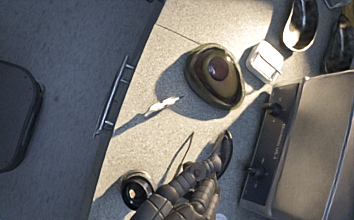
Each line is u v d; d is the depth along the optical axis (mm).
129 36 1123
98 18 1034
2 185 1064
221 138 470
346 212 360
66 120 1122
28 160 1092
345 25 533
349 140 328
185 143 472
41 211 1177
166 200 192
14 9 851
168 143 460
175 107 447
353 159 340
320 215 350
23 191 1116
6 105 800
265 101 517
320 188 358
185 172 201
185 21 408
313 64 544
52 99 1066
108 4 1029
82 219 874
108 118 990
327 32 539
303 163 394
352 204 363
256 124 522
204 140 486
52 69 1024
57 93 1068
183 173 201
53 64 1019
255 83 497
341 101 339
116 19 1070
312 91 394
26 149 993
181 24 407
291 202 405
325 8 519
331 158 347
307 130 395
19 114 832
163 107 414
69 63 1049
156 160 459
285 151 437
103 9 1028
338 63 571
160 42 403
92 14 1016
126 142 429
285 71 518
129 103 413
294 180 406
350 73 327
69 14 971
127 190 387
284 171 430
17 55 932
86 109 1147
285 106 446
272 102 455
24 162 1086
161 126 446
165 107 440
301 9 491
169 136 457
